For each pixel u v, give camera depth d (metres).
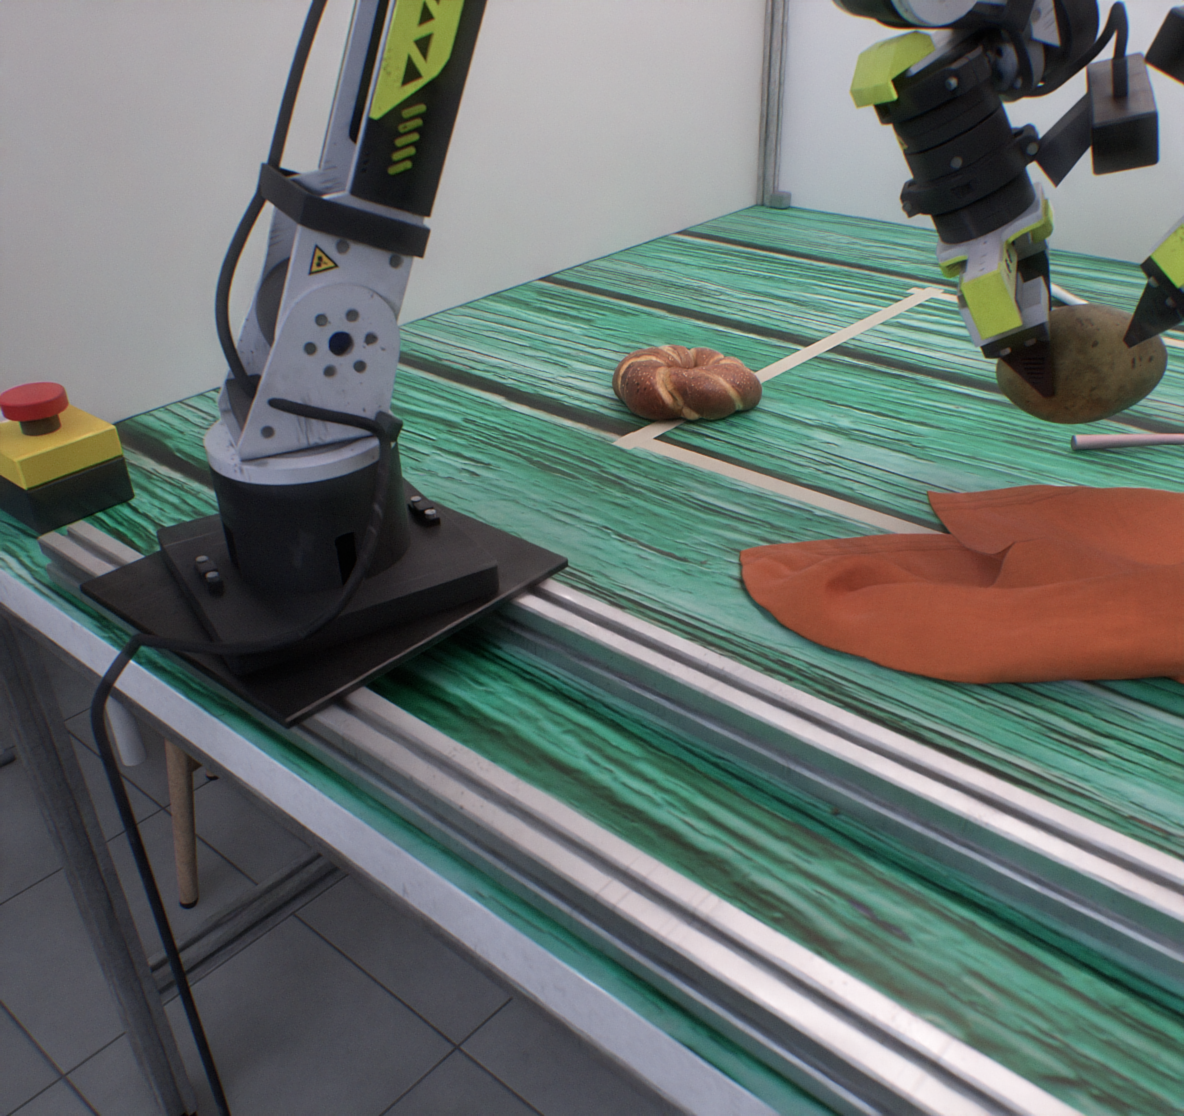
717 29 1.268
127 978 1.041
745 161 1.390
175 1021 1.290
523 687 0.585
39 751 0.894
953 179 0.625
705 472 0.792
